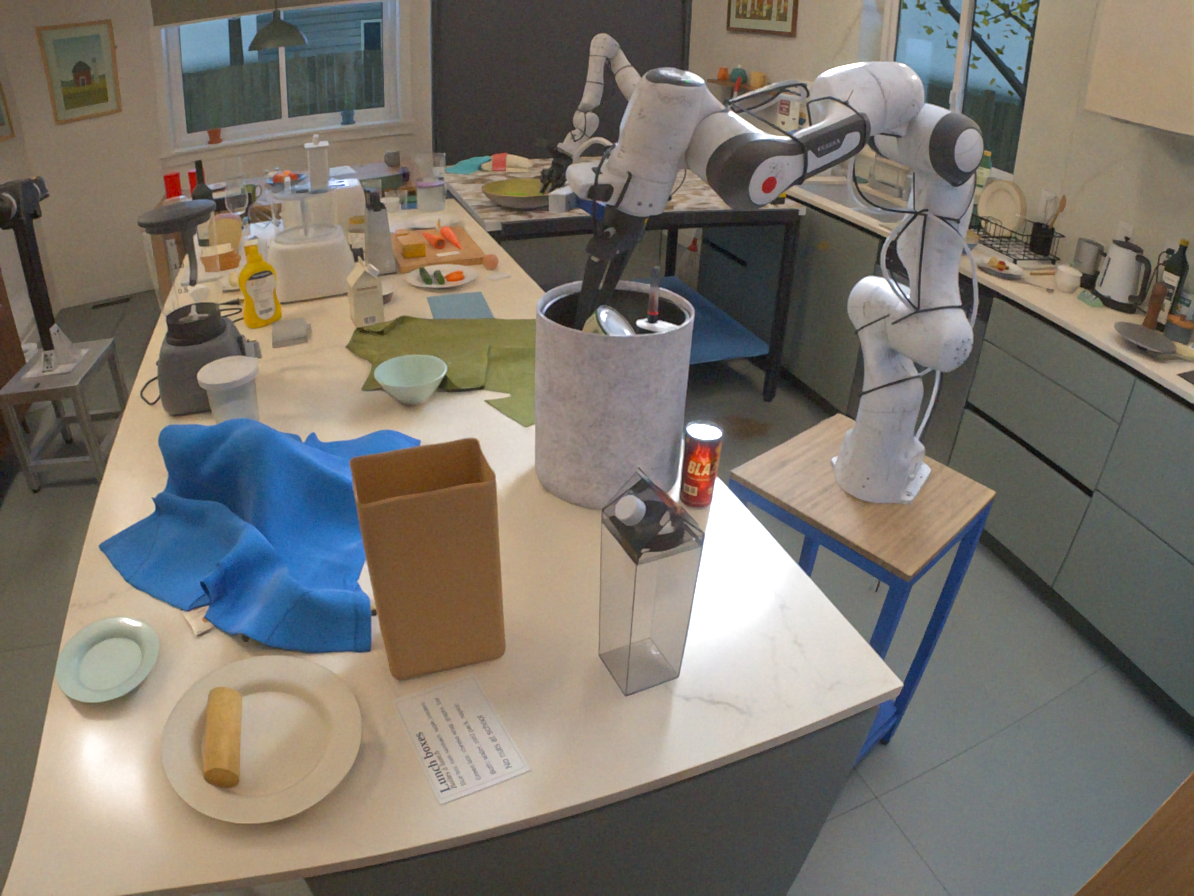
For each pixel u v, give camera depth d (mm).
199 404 1306
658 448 1078
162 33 3828
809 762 855
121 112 3973
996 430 2324
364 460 756
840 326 3030
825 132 863
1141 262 2000
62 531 2390
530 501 1122
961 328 1119
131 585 911
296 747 717
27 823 585
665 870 879
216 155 4390
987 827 1546
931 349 1139
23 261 2276
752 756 794
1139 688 1884
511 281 1954
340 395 1392
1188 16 1564
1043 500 2161
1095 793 1587
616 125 3635
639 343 971
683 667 851
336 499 1044
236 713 713
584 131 2684
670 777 726
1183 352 1823
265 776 680
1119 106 1810
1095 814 1533
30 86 3635
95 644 801
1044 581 2254
